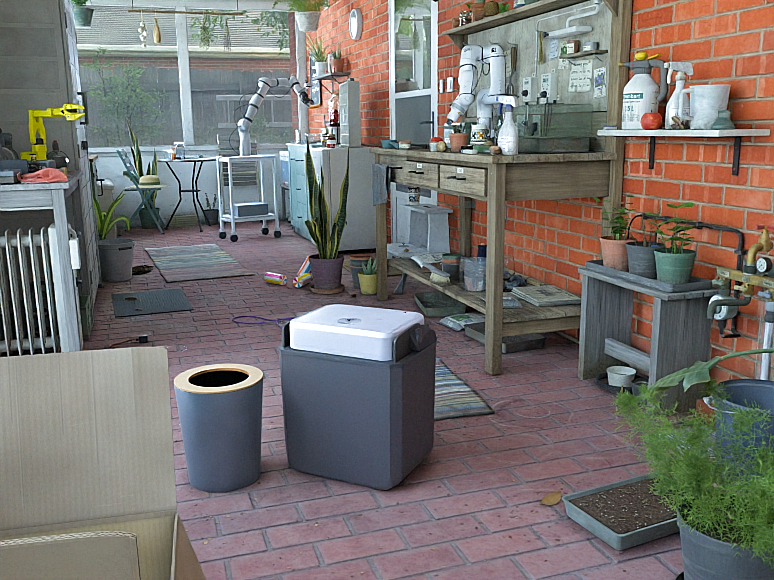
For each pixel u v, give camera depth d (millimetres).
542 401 2759
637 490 1984
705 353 2604
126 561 552
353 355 2057
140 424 1036
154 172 7706
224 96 10104
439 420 2596
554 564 1735
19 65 3685
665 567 1718
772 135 2335
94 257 4442
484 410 2658
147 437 1037
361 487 2120
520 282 3598
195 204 7544
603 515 1860
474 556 1772
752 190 2428
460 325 3738
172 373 3144
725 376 2607
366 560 1764
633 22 2923
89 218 4328
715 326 2638
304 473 2212
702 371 1639
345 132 5993
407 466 2108
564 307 3184
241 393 2049
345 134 5985
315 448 2167
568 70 3309
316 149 5954
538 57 3539
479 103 3773
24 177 2993
